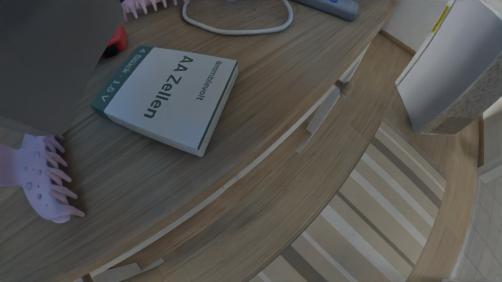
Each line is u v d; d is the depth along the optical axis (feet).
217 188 0.382
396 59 4.188
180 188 0.339
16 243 0.221
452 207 1.713
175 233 1.735
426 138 2.694
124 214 0.305
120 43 0.603
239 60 0.545
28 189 0.238
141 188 0.339
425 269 1.277
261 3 0.771
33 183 0.252
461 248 1.157
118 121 0.407
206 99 0.397
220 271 1.947
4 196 0.293
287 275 1.820
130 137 0.413
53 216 0.223
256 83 0.487
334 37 0.598
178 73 0.451
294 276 1.796
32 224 0.263
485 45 1.115
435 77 2.280
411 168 2.408
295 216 2.343
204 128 0.355
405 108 3.207
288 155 2.218
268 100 0.452
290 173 2.756
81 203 0.313
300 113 0.448
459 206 1.657
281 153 2.243
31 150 0.300
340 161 2.763
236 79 0.500
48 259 0.220
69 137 0.419
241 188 2.024
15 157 0.271
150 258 1.548
